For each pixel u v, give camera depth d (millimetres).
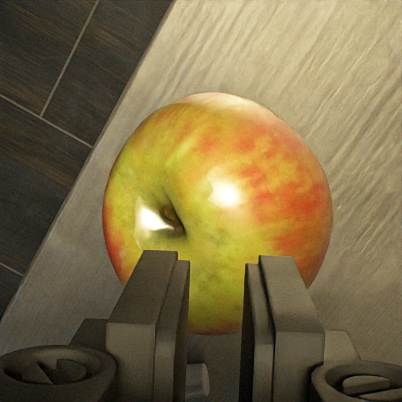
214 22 254
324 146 267
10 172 1351
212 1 251
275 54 256
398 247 280
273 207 211
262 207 210
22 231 1398
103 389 67
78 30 1232
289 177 216
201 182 210
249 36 254
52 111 1295
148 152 223
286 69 258
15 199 1372
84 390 66
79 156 1323
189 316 224
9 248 1416
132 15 1213
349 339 101
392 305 290
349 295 291
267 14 251
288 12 250
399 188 271
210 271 215
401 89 256
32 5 1224
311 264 225
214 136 214
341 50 253
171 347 79
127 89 267
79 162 1328
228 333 234
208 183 210
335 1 247
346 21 249
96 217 289
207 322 225
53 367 77
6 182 1360
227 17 253
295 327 78
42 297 307
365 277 287
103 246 294
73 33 1235
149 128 227
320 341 77
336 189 273
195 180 211
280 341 77
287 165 217
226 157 211
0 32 1248
